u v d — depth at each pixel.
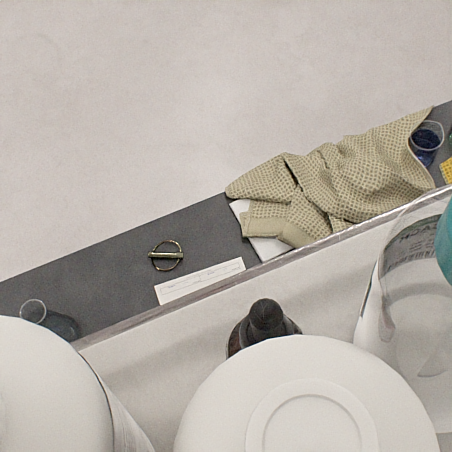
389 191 1.371
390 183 1.362
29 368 0.286
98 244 1.414
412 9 2.654
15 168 2.500
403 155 1.434
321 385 0.247
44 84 2.610
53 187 2.469
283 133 2.503
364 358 0.288
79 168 2.490
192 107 2.553
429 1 2.663
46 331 0.303
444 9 2.648
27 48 2.666
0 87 2.614
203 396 0.286
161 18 2.686
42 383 0.284
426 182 1.397
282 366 0.283
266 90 2.564
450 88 2.535
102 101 2.576
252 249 1.397
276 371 0.281
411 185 1.376
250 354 0.291
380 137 1.460
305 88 2.560
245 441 0.242
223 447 0.271
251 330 0.395
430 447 0.276
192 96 2.568
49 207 2.444
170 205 2.428
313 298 0.482
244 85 2.574
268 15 2.671
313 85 2.562
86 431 0.283
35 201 2.454
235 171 2.461
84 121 2.552
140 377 0.469
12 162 2.508
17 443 0.271
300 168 1.421
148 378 0.469
